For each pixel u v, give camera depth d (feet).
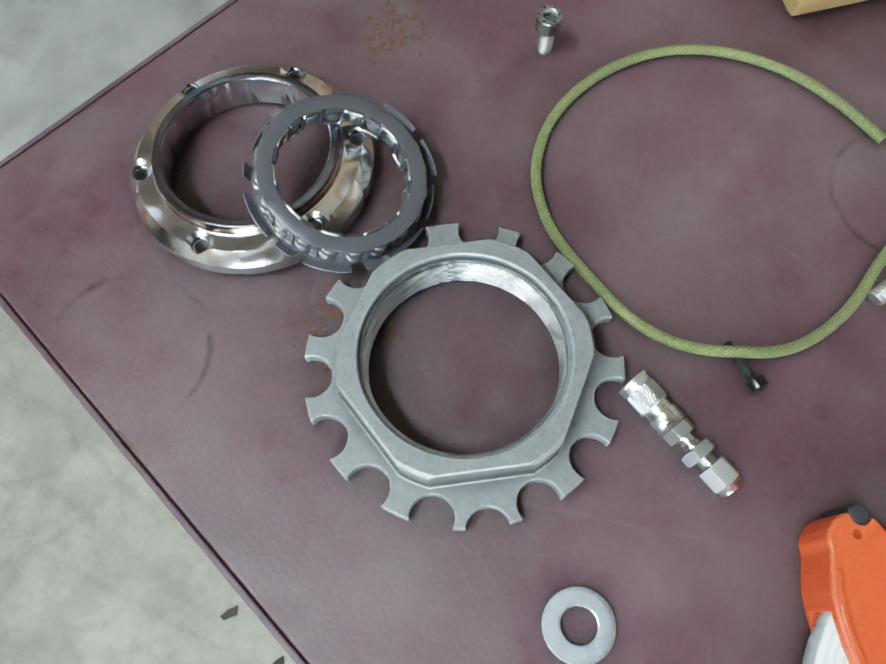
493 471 0.911
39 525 3.861
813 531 0.897
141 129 1.168
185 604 3.713
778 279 1.059
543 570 0.928
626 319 1.030
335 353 0.954
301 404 1.008
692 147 1.138
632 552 0.934
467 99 1.177
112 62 1.362
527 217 1.101
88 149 1.157
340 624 0.911
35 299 1.070
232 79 1.129
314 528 0.951
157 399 1.014
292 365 1.028
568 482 0.944
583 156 1.136
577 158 1.135
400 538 0.945
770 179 1.116
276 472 0.977
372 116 1.064
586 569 0.928
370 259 1.048
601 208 1.104
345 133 1.107
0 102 1.336
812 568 0.887
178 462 0.984
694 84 1.179
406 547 0.941
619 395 1.005
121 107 1.183
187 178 1.135
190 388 1.019
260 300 1.063
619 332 1.036
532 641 0.900
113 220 1.112
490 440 0.986
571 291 1.059
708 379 1.010
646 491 0.960
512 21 1.229
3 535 3.846
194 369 1.028
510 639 0.901
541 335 1.037
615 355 1.024
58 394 4.105
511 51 1.208
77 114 1.182
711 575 0.923
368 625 0.910
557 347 1.009
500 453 0.905
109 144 1.159
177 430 0.999
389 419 0.999
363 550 0.941
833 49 1.197
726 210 1.099
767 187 1.112
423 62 1.203
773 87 1.174
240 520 0.956
